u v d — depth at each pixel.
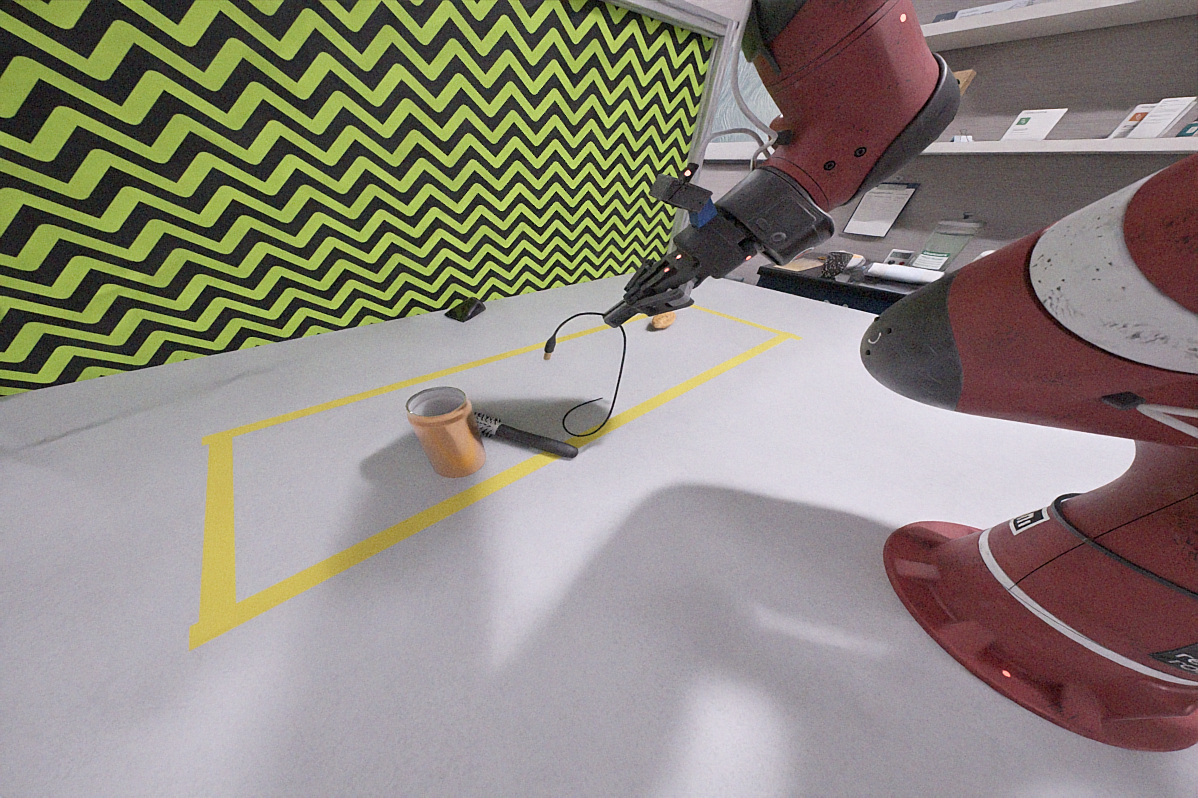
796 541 0.404
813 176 0.285
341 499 0.443
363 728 0.264
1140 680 0.250
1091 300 0.136
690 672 0.297
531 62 0.782
